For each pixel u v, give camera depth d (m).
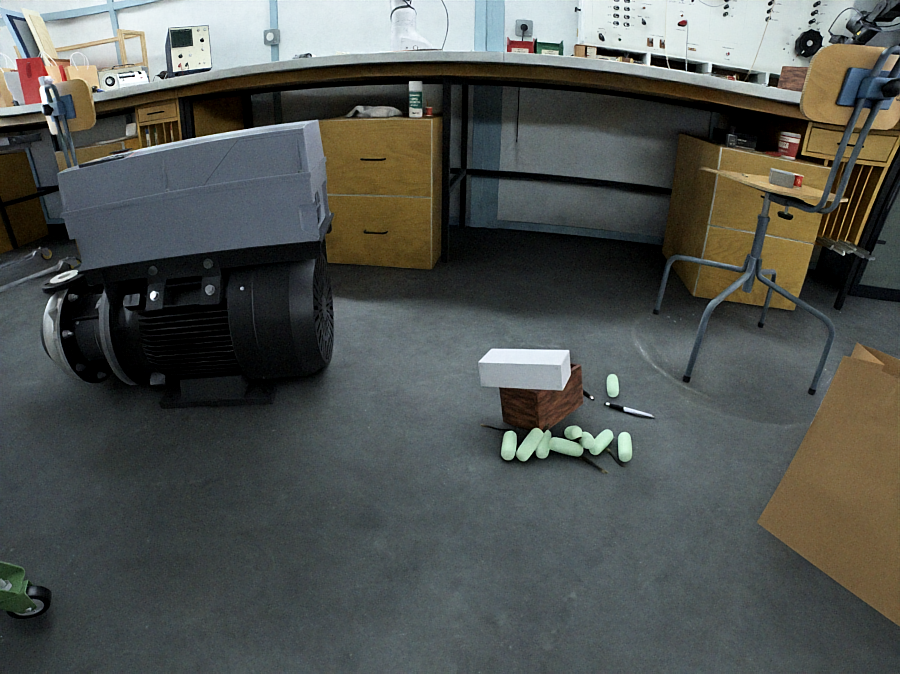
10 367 1.338
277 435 1.112
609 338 1.540
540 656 0.646
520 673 0.623
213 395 1.182
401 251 2.028
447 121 1.830
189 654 0.622
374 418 1.178
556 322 1.636
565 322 1.637
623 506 0.917
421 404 1.230
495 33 2.113
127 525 0.835
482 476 1.006
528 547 0.840
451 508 0.928
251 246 1.041
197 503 0.908
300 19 2.255
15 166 2.587
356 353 1.448
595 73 1.586
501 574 0.789
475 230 2.585
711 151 1.648
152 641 0.632
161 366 1.131
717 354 1.450
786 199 1.102
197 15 2.308
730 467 0.993
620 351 1.466
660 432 1.118
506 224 2.616
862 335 1.589
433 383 1.313
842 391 0.672
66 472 0.944
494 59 1.530
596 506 0.922
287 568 0.789
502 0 2.019
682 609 0.694
